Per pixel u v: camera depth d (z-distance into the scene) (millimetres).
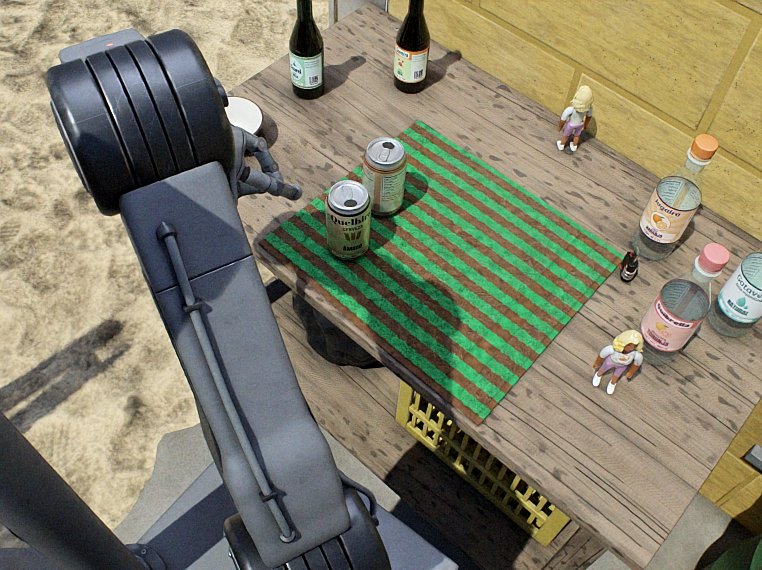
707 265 902
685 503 963
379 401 1652
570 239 1190
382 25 1473
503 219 1206
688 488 975
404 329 1089
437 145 1293
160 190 469
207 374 516
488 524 1510
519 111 1352
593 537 962
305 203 1217
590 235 1196
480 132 1319
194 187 477
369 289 1125
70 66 452
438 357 1066
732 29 1027
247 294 511
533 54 1309
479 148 1298
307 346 1722
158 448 1803
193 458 1793
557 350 1083
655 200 1097
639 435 1014
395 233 1184
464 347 1076
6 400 1859
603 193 1252
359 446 1593
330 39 1445
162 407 1860
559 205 1234
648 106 1209
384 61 1414
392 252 1164
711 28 1048
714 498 1753
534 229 1197
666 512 956
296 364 1695
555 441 1006
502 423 1018
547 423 1020
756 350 1094
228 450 539
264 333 525
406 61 1305
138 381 1896
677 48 1106
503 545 1488
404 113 1339
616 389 1052
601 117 1290
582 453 998
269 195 1224
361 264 1149
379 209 1177
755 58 1029
